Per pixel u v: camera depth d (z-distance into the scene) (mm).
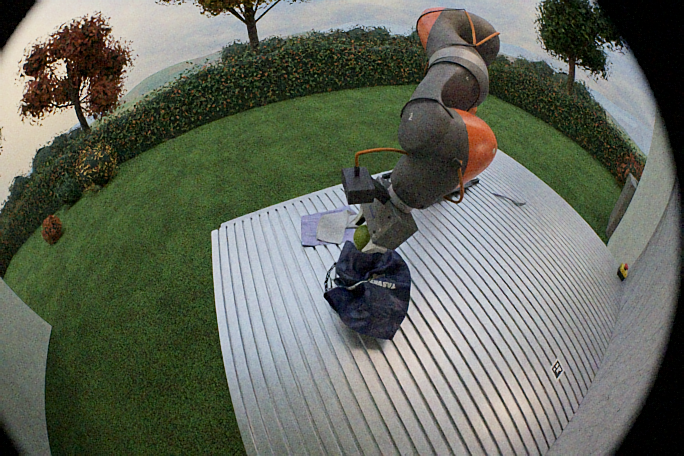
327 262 753
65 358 1106
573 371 301
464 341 504
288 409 457
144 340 1331
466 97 314
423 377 466
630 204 689
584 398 208
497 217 791
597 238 582
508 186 928
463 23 285
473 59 270
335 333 586
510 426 298
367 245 470
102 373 1092
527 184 932
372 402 457
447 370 463
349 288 578
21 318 819
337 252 776
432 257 711
